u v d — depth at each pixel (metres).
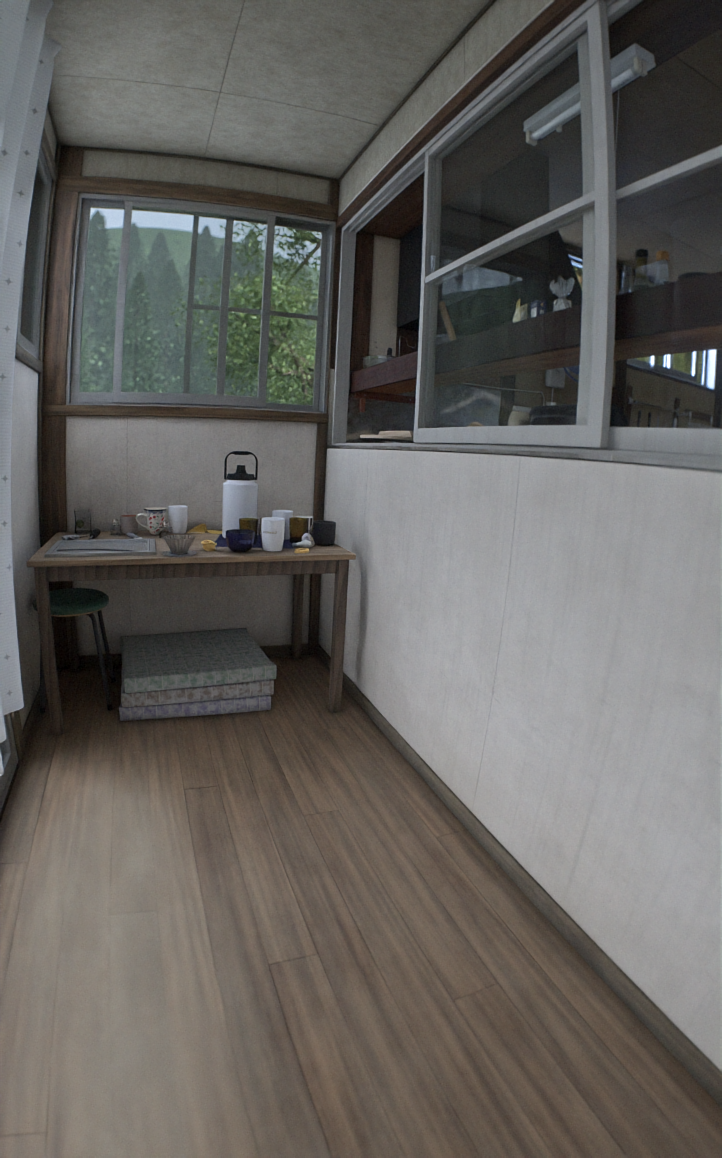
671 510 0.848
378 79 1.529
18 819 1.349
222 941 1.041
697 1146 0.551
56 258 2.013
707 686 0.778
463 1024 0.849
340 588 2.089
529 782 1.224
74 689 2.222
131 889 1.163
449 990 0.932
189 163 2.101
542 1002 0.886
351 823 1.496
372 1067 0.763
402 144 1.697
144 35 1.272
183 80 1.529
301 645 2.753
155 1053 0.756
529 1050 0.781
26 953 0.921
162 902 1.136
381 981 0.957
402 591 1.884
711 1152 0.536
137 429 2.320
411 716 1.830
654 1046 0.750
